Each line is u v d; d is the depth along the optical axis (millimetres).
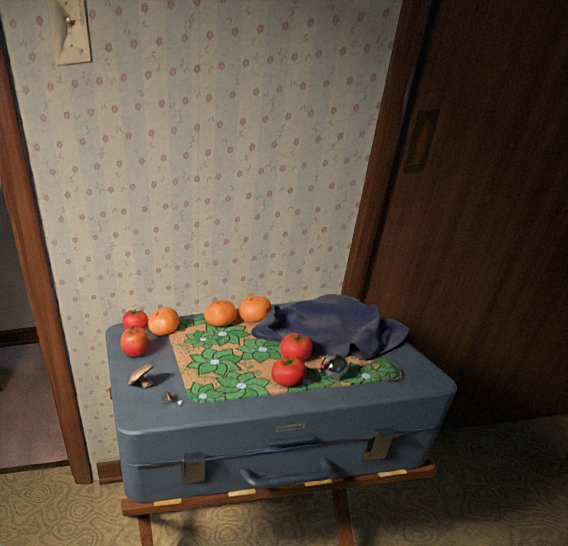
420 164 1090
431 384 794
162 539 1419
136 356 946
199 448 803
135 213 1091
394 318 1349
